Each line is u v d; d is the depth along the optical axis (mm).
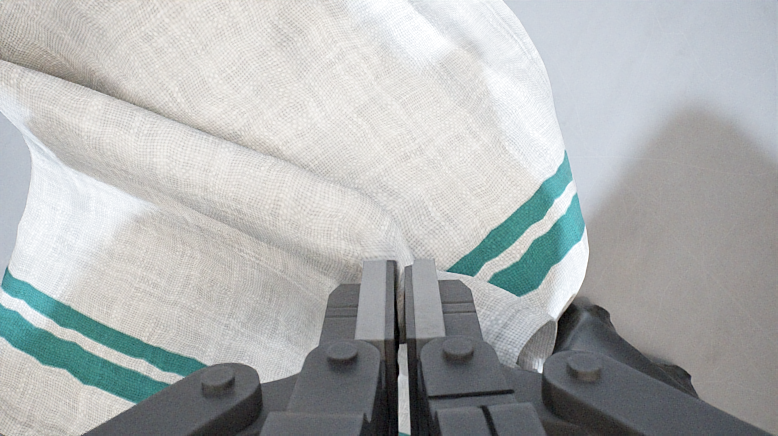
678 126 216
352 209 150
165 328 206
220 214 160
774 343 218
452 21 193
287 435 80
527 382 105
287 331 198
